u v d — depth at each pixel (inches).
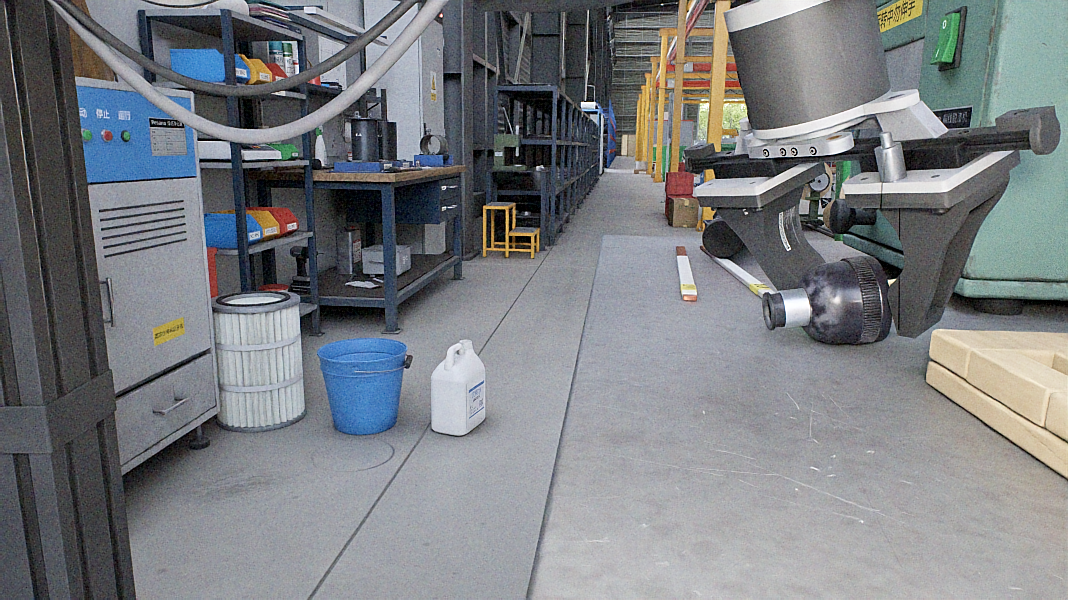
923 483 7.66
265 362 93.00
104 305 69.03
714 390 10.52
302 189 165.06
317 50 166.53
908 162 10.66
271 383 94.18
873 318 12.27
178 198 79.97
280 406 95.57
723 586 5.81
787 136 11.48
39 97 14.03
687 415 9.52
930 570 6.07
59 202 14.67
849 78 10.87
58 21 14.59
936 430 9.12
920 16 17.86
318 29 165.52
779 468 7.98
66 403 14.86
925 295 11.39
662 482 7.61
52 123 14.43
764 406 9.89
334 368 90.52
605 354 12.28
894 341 13.35
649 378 11.03
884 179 10.56
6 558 14.91
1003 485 7.64
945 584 5.88
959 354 9.95
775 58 11.05
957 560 6.23
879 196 10.73
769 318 13.27
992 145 9.74
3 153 13.18
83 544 15.70
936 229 10.62
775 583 5.86
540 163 429.96
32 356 14.00
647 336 13.48
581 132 432.60
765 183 12.91
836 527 6.74
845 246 26.43
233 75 107.05
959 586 5.85
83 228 15.49
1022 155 14.40
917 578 5.96
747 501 7.22
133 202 72.59
